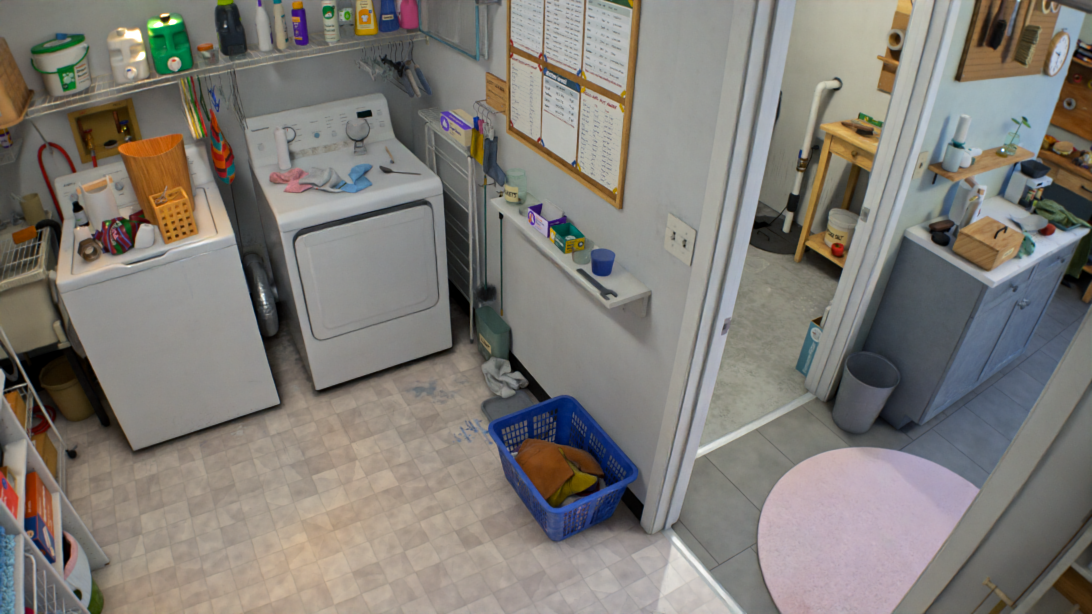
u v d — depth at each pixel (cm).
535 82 222.5
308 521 246.9
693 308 184.6
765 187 463.6
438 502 256.8
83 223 245.1
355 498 256.9
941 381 261.5
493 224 290.9
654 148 180.3
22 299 232.1
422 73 291.1
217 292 250.4
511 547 240.9
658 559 237.0
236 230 328.1
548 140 226.9
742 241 174.7
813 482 264.3
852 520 248.0
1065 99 387.5
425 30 293.0
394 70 304.7
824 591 223.1
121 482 256.1
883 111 359.6
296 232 254.0
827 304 369.1
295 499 255.1
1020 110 260.3
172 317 245.8
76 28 239.0
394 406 298.9
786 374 320.2
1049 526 105.3
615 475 248.0
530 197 249.4
